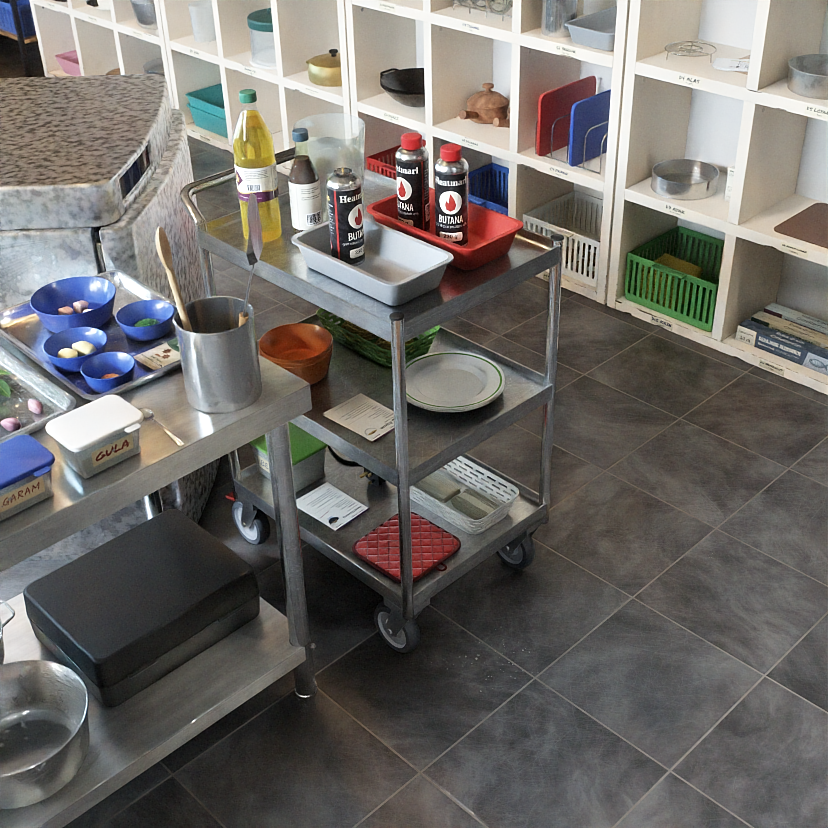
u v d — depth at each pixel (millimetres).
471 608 2583
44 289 2110
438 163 2157
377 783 2187
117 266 2294
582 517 2847
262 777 2205
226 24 4726
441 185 2165
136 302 2079
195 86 5208
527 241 2265
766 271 3524
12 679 2052
